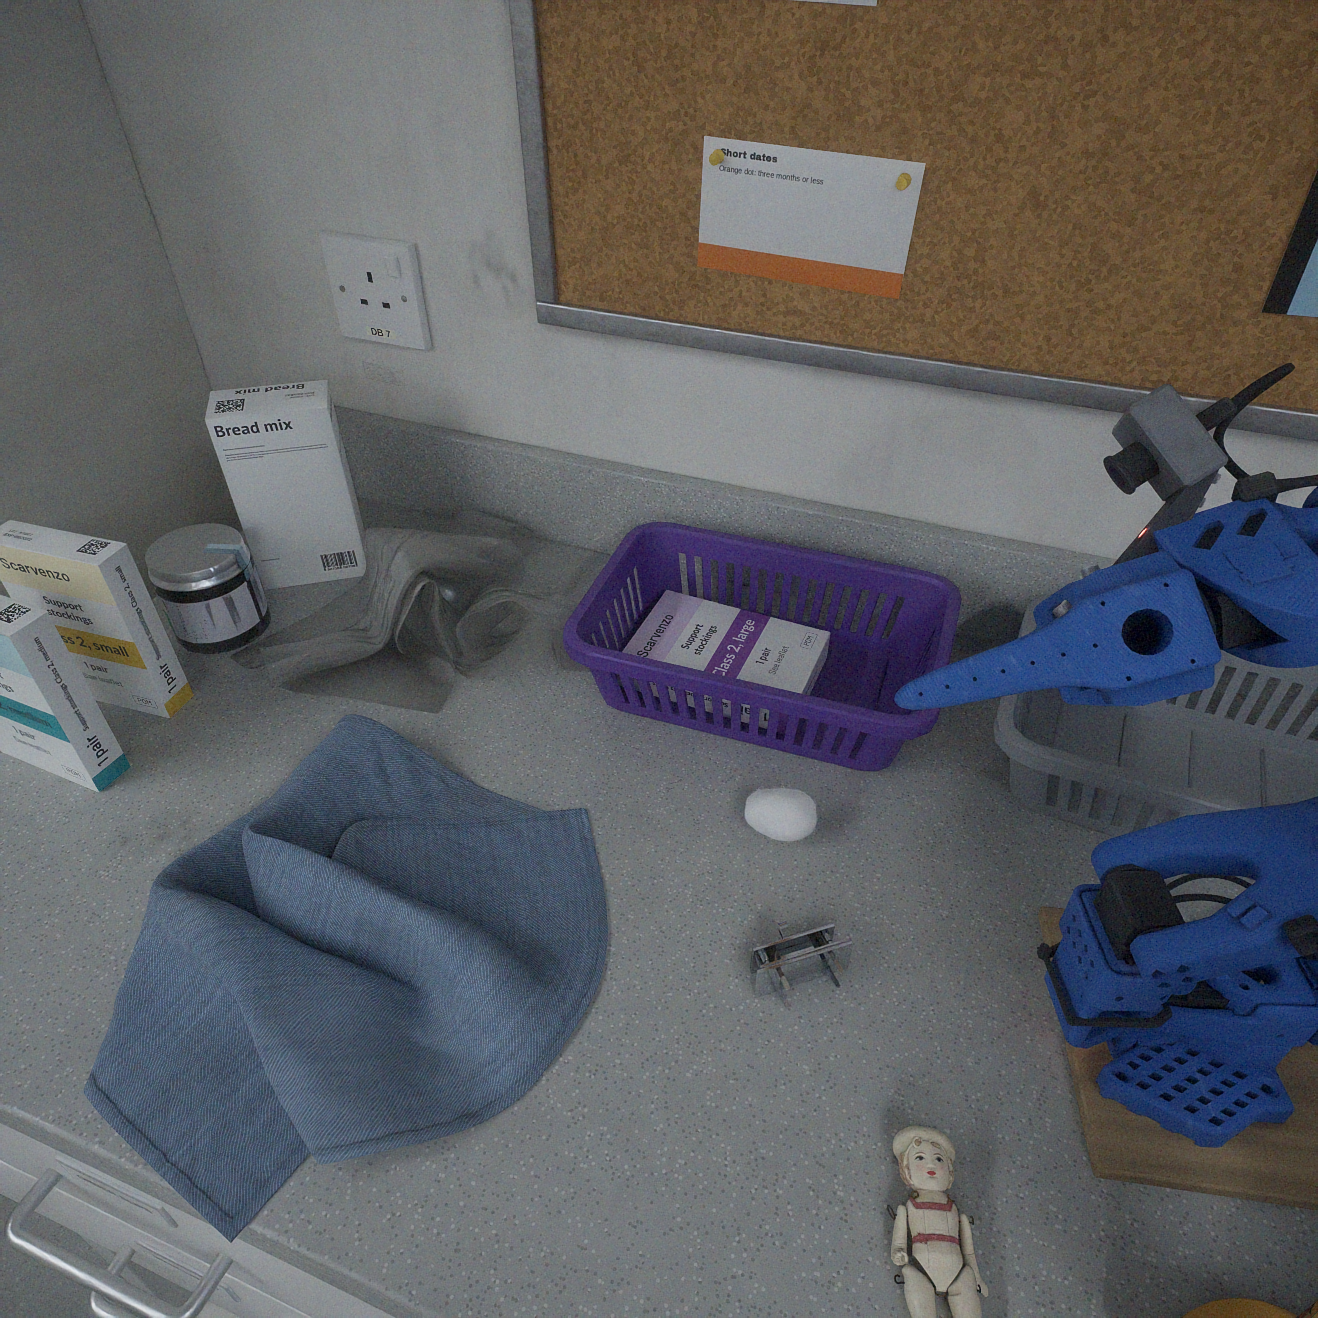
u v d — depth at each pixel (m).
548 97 0.672
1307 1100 0.504
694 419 0.797
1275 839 0.430
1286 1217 0.472
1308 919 0.399
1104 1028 0.497
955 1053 0.531
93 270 0.835
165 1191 0.491
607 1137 0.498
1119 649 0.310
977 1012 0.550
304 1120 0.484
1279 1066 0.517
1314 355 0.597
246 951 0.523
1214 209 0.570
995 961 0.574
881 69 0.589
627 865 0.627
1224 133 0.548
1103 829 0.640
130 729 0.725
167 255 0.900
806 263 0.674
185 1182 0.483
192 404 0.966
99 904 0.608
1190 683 0.318
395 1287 0.449
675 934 0.588
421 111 0.724
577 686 0.758
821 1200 0.476
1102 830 0.641
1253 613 0.317
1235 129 0.545
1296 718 0.729
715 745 0.709
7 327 0.779
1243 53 0.525
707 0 0.601
